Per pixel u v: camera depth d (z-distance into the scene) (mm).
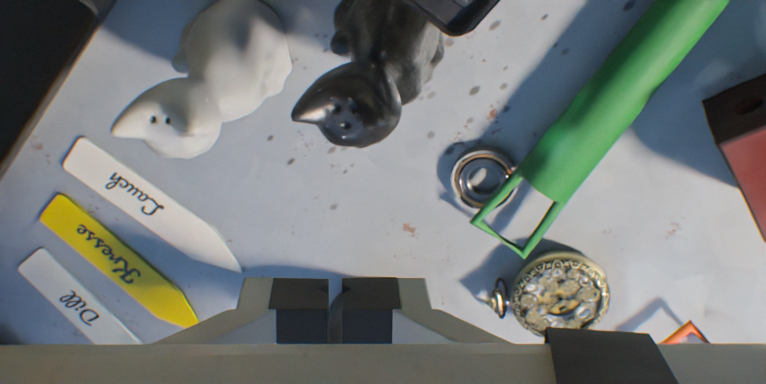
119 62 497
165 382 121
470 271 514
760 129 407
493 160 480
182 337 152
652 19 425
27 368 123
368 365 126
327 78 377
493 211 498
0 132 521
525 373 124
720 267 491
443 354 129
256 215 520
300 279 178
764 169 414
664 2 422
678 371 126
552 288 499
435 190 498
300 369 124
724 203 477
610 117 441
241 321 159
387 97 367
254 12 457
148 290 548
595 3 448
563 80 465
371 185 503
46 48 497
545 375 124
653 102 463
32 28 494
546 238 499
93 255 544
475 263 511
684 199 480
